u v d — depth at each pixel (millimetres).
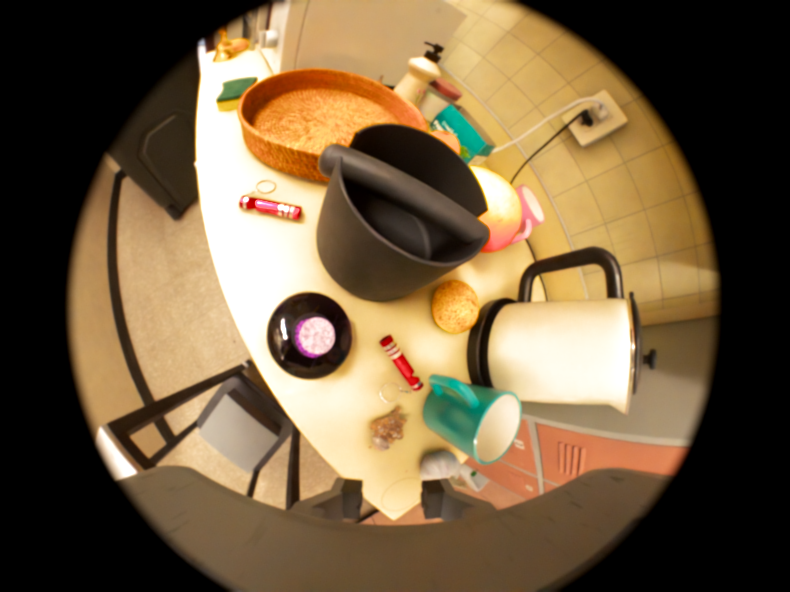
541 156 284
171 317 656
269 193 182
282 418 697
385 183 124
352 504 64
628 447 112
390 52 194
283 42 100
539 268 235
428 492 68
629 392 92
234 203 163
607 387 112
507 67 188
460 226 150
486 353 247
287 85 178
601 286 301
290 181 195
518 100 234
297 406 171
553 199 318
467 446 148
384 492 189
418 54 209
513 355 210
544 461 284
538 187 326
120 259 454
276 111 184
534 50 116
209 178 147
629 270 228
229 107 147
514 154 324
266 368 164
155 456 210
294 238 192
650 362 88
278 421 686
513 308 248
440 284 265
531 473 337
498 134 321
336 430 183
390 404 212
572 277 354
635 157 117
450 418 178
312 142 206
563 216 318
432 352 245
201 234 773
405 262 119
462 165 150
